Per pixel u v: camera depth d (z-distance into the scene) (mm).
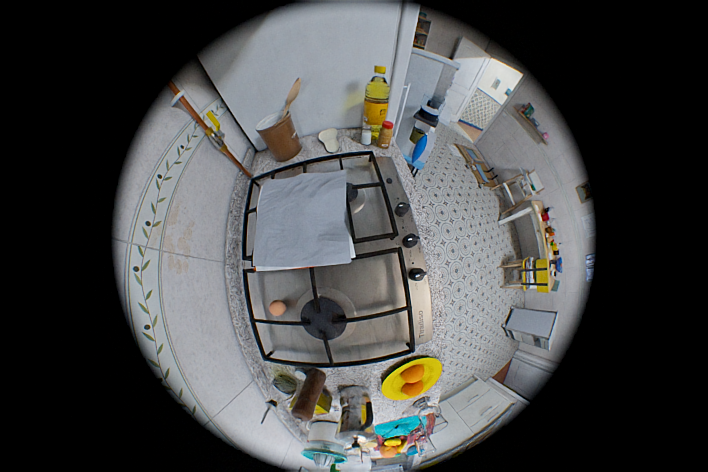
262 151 432
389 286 305
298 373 232
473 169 1525
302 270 314
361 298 299
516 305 964
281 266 269
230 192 319
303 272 313
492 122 1006
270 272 312
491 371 680
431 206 1343
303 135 446
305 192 308
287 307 291
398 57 145
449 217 1314
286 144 341
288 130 304
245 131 313
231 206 314
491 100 949
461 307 1070
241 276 312
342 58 155
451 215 1321
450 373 832
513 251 1195
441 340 265
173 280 95
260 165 410
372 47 118
